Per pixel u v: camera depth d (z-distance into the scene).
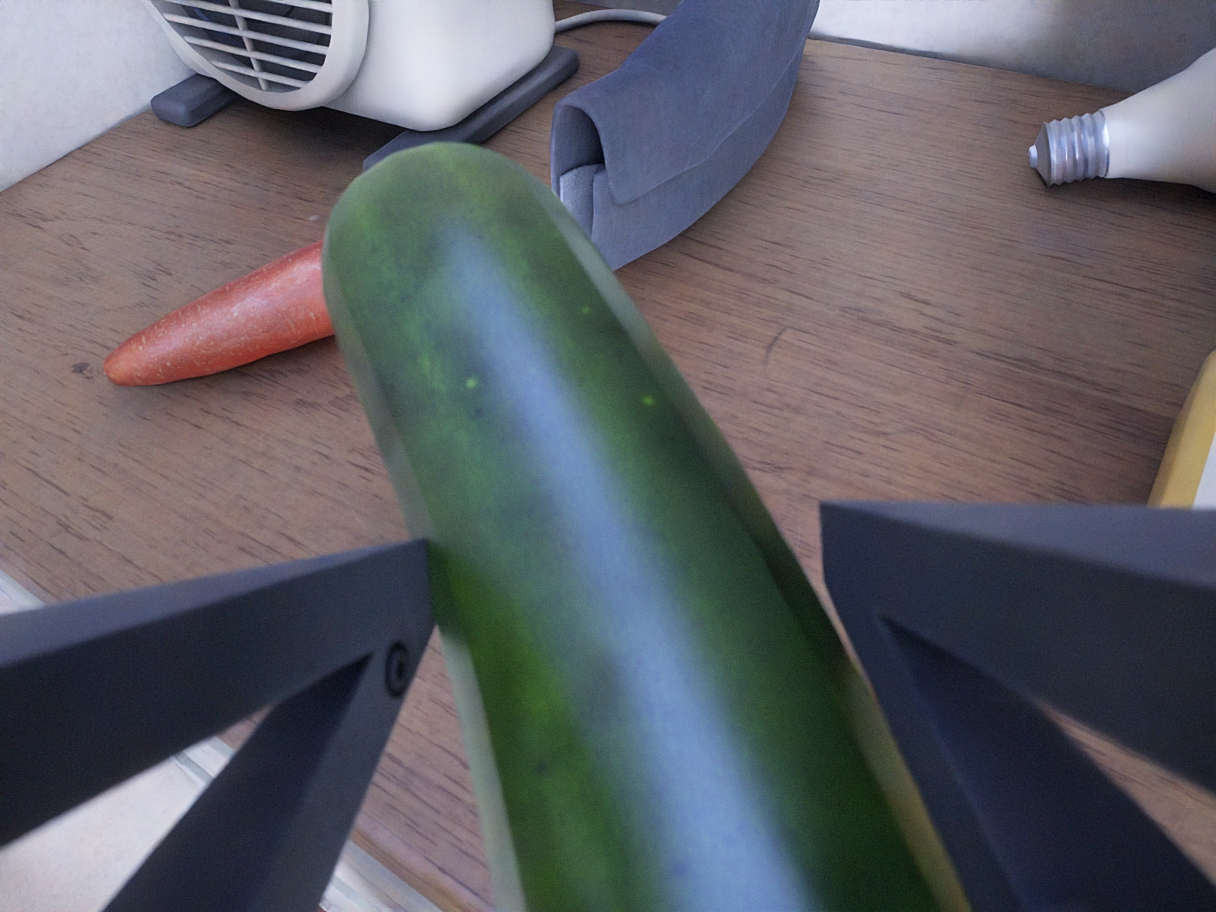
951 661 0.080
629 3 0.580
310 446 0.324
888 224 0.380
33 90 0.498
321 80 0.427
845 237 0.377
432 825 0.226
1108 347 0.317
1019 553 0.055
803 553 0.271
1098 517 0.062
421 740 0.242
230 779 0.080
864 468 0.291
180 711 0.061
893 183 0.400
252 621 0.071
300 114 0.510
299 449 0.324
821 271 0.363
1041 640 0.053
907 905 0.074
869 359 0.325
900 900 0.074
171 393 0.353
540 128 0.469
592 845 0.079
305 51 0.437
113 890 0.758
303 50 0.440
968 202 0.385
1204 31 0.417
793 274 0.363
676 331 0.347
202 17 0.465
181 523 0.305
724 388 0.323
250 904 0.069
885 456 0.293
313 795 0.078
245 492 0.312
